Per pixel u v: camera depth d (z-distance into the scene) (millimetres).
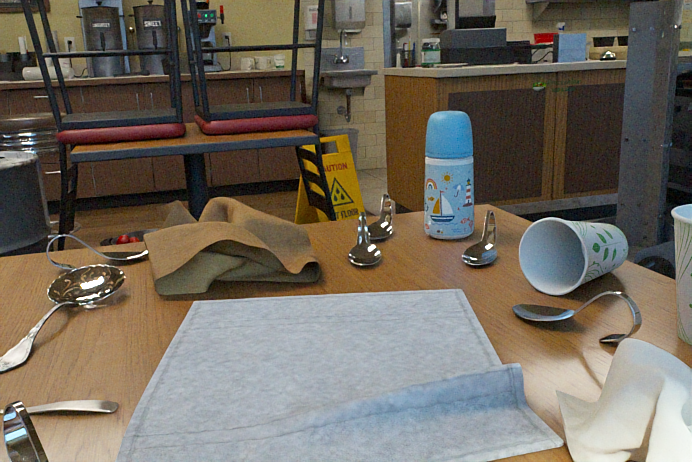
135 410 491
